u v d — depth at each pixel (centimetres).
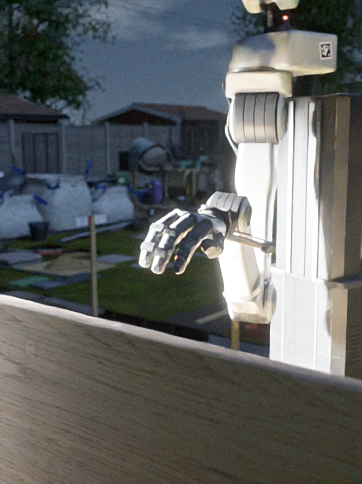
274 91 139.4
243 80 139.6
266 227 141.8
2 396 69.9
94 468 61.9
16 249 837.7
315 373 46.7
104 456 60.7
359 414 43.8
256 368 48.6
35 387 66.0
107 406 59.6
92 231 520.5
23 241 921.4
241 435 50.3
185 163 1812.7
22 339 66.3
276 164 144.8
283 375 47.2
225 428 51.2
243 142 143.4
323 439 45.8
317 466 46.4
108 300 587.0
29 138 1512.4
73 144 1726.2
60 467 65.2
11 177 1356.0
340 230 148.4
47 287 629.8
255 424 49.3
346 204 147.3
